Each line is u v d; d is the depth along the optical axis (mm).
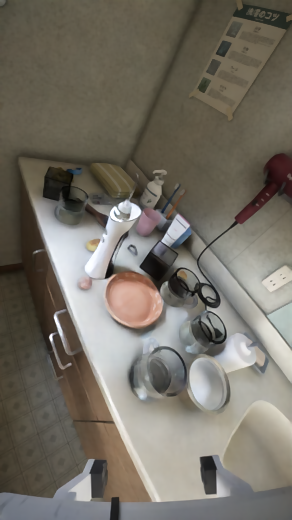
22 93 552
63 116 669
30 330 989
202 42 586
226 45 528
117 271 530
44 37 471
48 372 901
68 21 466
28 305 1069
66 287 430
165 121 772
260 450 473
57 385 881
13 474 610
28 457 665
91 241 531
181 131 721
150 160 876
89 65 582
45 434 739
